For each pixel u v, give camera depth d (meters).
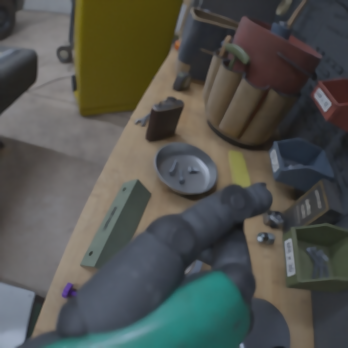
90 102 1.872
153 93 0.737
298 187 0.498
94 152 1.735
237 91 0.508
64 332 0.070
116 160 0.512
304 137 0.626
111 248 0.360
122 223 0.393
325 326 0.337
